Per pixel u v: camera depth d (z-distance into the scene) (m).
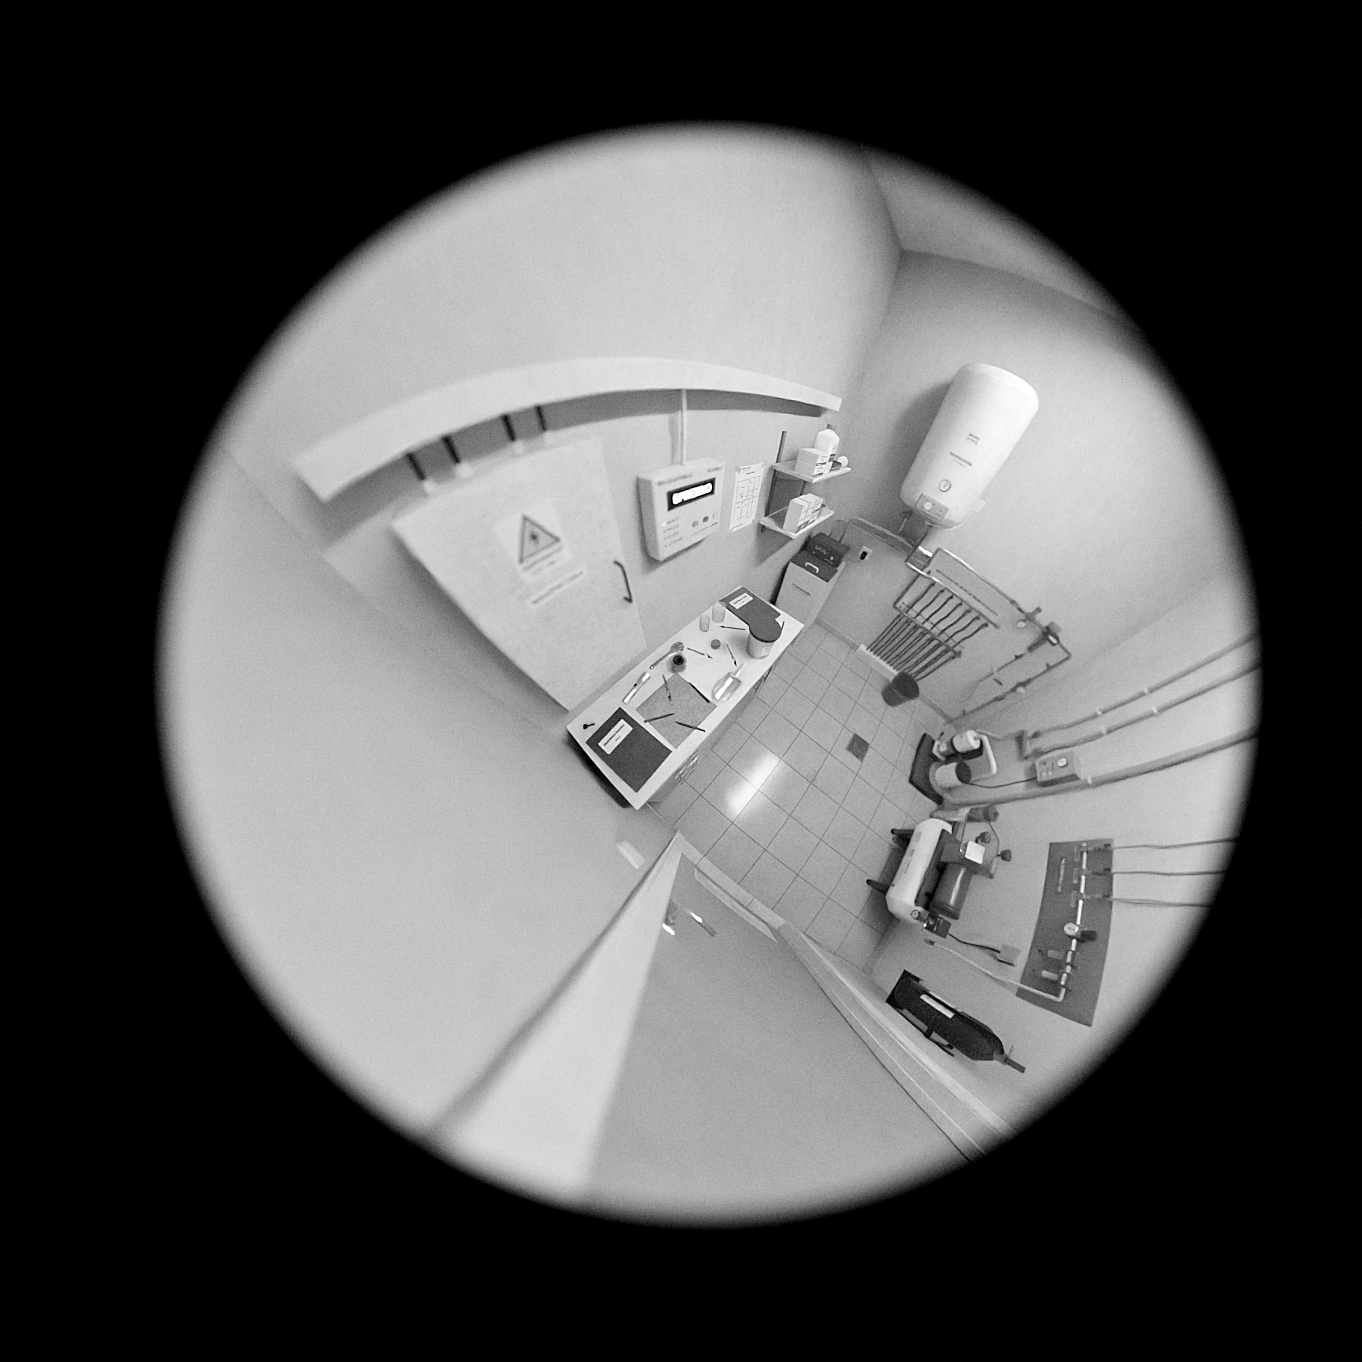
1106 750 0.499
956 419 0.573
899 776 1.700
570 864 0.317
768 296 0.307
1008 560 0.950
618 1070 0.099
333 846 0.059
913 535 1.331
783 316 0.376
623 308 0.215
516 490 0.282
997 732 1.384
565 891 0.251
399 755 0.168
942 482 0.784
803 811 1.575
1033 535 0.762
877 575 1.724
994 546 0.975
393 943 0.055
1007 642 1.202
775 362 0.504
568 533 0.403
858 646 2.302
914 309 0.427
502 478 0.254
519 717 0.677
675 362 0.316
